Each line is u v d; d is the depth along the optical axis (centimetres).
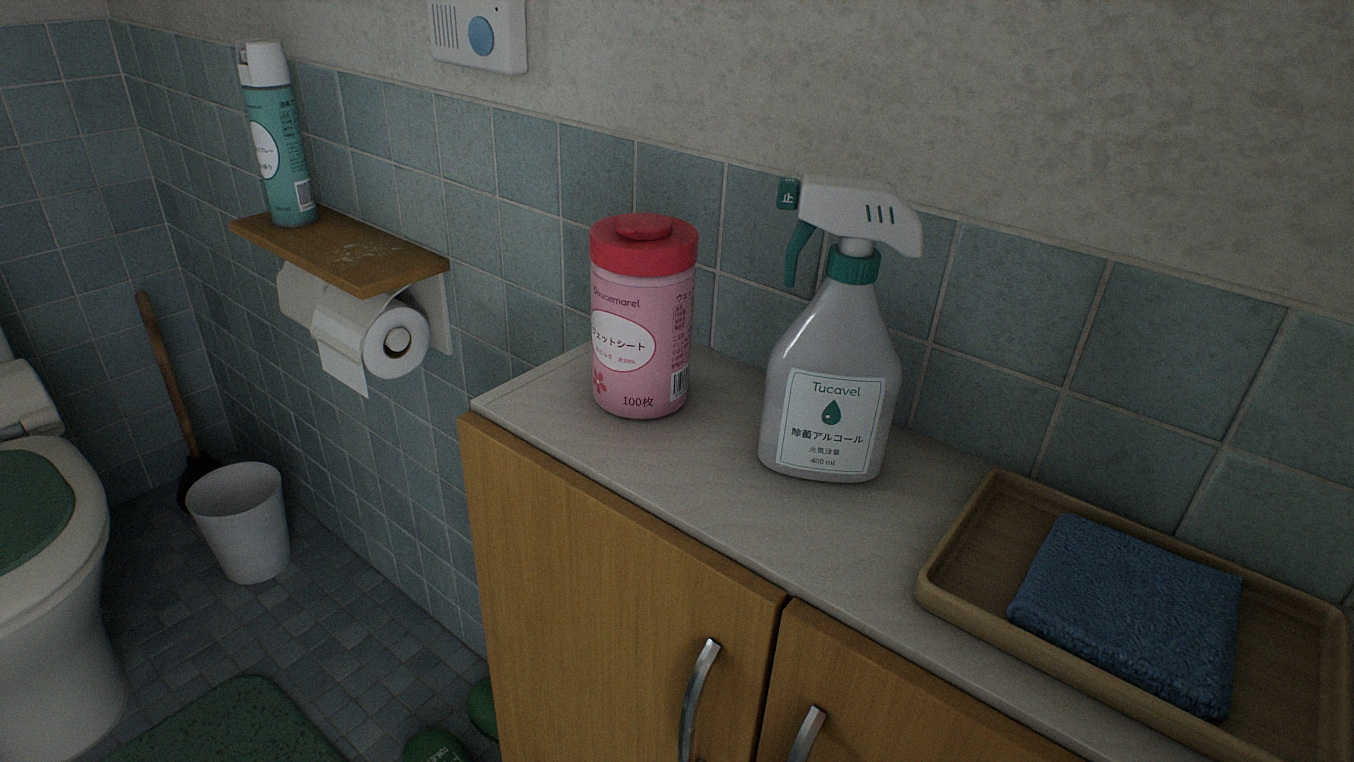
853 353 48.9
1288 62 38.2
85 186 140.1
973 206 51.6
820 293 49.0
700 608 49.8
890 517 51.3
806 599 45.6
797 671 46.0
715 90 60.8
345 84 92.5
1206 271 44.3
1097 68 43.8
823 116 55.9
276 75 90.7
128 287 152.4
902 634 42.6
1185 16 40.2
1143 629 41.1
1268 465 45.5
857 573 46.6
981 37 47.1
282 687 128.6
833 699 44.9
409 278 89.0
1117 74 43.3
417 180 90.7
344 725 123.1
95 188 141.8
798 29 54.5
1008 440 55.7
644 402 58.9
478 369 98.4
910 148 52.7
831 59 53.8
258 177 118.5
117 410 158.8
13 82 126.0
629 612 55.5
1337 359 41.1
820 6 52.8
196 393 171.5
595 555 55.4
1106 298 47.7
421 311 100.3
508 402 61.5
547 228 79.1
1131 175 44.9
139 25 126.0
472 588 126.6
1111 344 48.6
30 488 102.6
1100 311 48.3
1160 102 42.5
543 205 78.1
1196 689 37.6
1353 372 40.9
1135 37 42.0
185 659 132.3
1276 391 43.6
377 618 142.7
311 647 136.1
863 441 51.9
